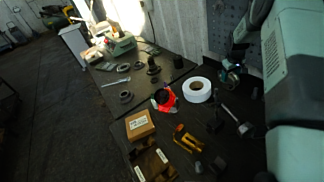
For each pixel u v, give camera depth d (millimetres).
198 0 855
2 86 3873
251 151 562
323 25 203
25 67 4546
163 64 1237
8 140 2261
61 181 1589
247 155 555
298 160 134
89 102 2508
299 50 184
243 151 568
